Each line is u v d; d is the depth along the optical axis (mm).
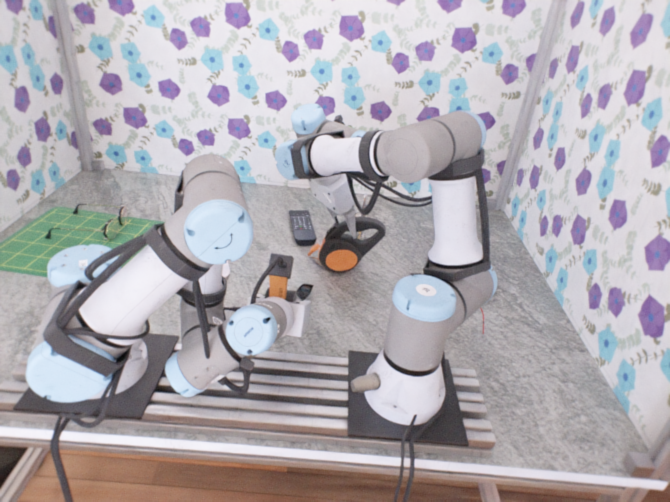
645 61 925
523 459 775
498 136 1492
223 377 680
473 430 771
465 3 1313
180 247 554
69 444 772
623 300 920
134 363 763
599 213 1028
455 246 754
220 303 737
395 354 724
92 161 1541
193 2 1327
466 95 1433
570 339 1046
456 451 762
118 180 1505
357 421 748
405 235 1377
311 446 757
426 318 673
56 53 1357
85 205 1348
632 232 912
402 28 1347
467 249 754
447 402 798
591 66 1121
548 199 1273
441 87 1423
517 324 1073
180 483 1568
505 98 1435
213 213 528
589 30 1147
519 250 1365
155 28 1362
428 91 1429
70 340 552
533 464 769
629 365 885
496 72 1399
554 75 1310
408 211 1514
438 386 754
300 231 1295
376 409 766
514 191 1513
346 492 1595
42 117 1318
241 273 1139
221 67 1409
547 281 1234
